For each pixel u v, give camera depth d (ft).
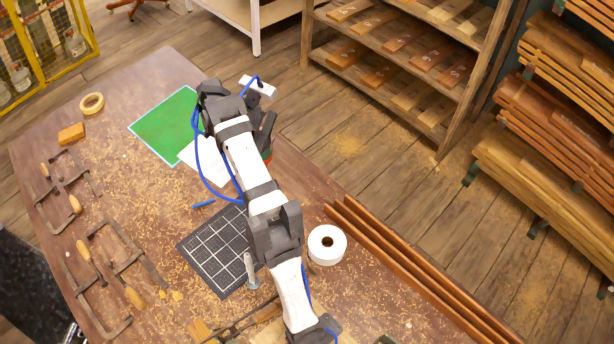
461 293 2.960
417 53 7.135
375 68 8.434
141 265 3.180
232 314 2.963
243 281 3.148
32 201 3.503
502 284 5.809
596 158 4.614
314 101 8.481
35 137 4.102
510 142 6.565
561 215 5.644
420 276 3.133
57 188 3.639
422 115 7.511
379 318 2.975
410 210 6.777
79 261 3.134
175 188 3.729
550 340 5.034
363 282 3.185
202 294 3.057
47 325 3.984
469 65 6.891
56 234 3.260
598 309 5.276
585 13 3.628
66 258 3.135
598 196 4.794
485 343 2.701
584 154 4.734
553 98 5.324
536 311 5.425
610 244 4.958
